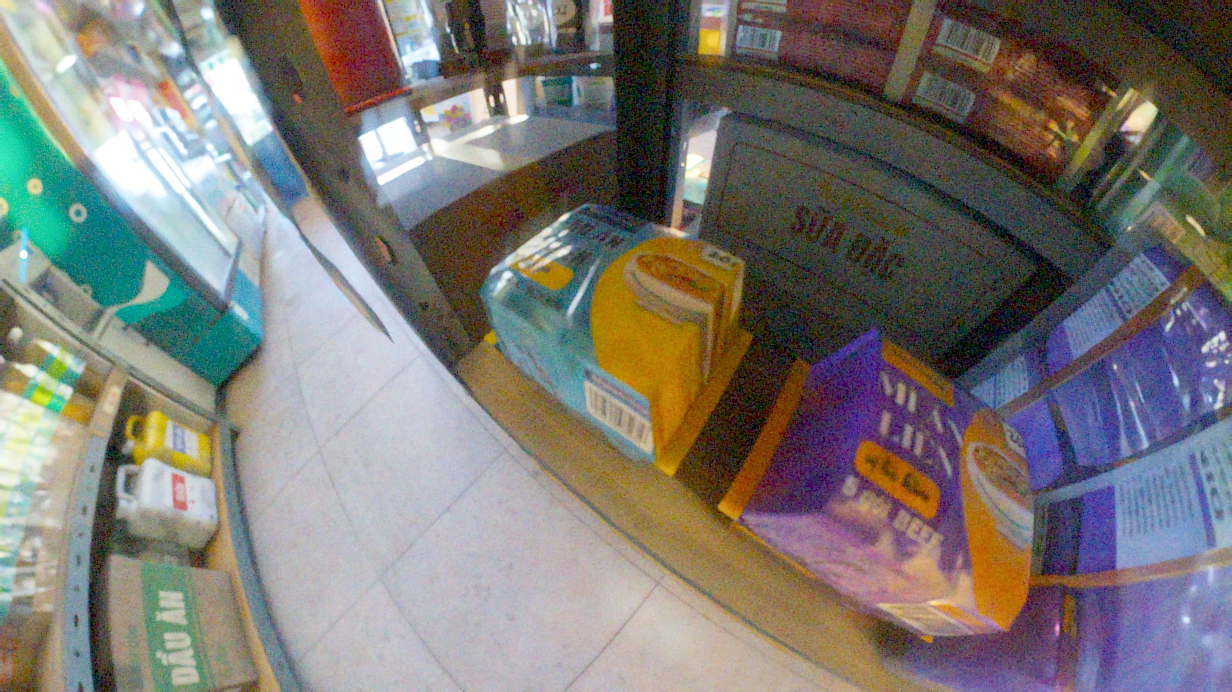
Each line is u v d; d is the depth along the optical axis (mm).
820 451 114
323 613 416
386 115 156
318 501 578
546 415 253
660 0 183
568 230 177
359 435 694
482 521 576
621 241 168
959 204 201
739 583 168
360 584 472
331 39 191
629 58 237
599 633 443
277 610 393
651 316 132
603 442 222
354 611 433
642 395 118
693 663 396
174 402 482
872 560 80
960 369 266
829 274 346
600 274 151
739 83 222
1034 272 152
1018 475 68
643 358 122
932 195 203
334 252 1309
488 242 360
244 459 628
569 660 412
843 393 126
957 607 56
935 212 205
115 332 317
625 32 212
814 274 363
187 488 375
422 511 584
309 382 806
